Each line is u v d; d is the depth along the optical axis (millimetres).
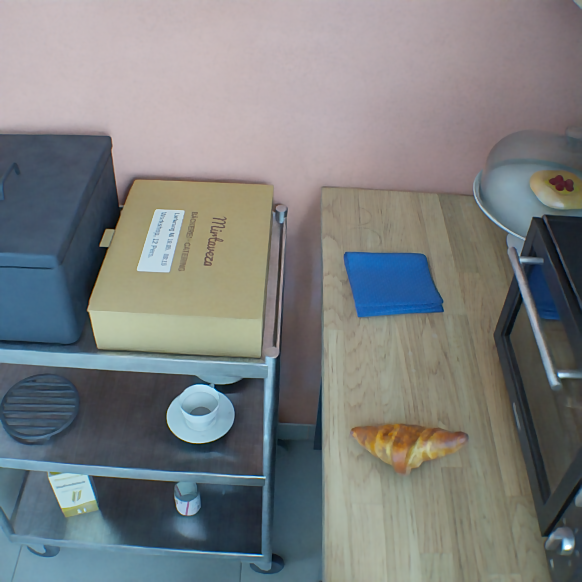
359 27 1176
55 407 1421
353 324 1093
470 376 1021
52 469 1333
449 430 943
